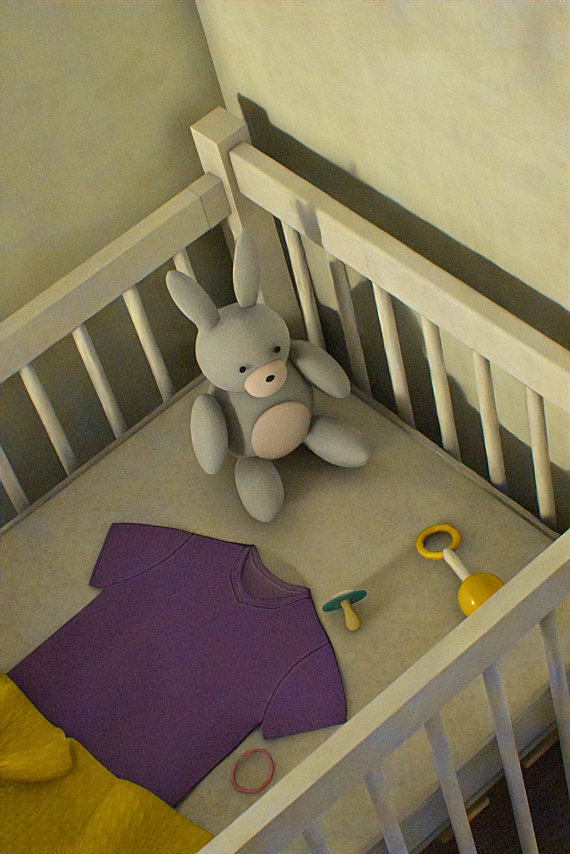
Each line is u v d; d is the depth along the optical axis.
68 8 1.777
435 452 1.922
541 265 1.660
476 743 1.697
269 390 1.812
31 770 1.711
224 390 1.866
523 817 1.763
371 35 1.638
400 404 1.950
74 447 2.105
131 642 1.825
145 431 2.020
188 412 2.020
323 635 1.789
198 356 1.823
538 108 1.499
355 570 1.838
